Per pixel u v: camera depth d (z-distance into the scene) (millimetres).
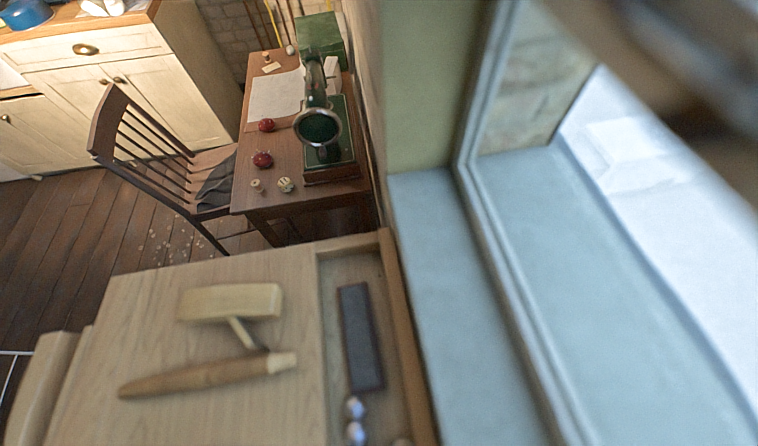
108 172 2122
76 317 1582
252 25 1934
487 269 483
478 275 479
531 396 390
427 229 528
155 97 1709
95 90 1630
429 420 497
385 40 367
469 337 432
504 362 412
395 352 611
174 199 1954
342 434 546
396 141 519
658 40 153
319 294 657
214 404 542
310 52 918
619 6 172
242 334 547
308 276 658
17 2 1299
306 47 1198
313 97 807
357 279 699
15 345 1529
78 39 1414
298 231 1658
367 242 691
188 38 1685
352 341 595
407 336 568
